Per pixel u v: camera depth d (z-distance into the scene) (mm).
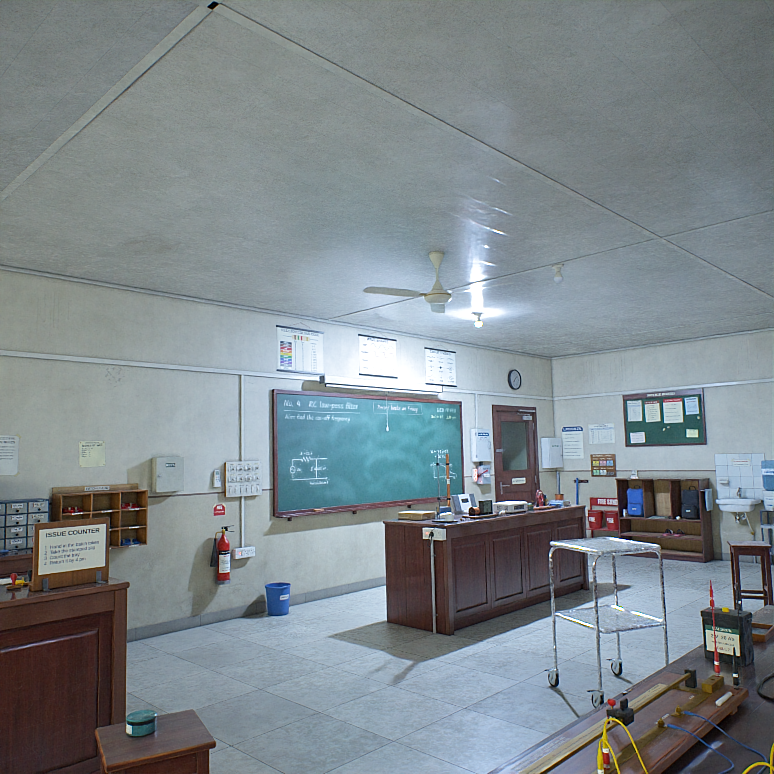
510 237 4707
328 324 7405
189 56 2507
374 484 7670
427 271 5528
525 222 4408
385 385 7735
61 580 3066
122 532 5560
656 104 2940
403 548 5880
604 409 10081
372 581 7538
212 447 6240
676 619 5823
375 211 4143
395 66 2604
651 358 9617
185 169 3479
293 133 3122
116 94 2745
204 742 2053
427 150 3330
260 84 2707
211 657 5038
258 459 6594
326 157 3380
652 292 6463
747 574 7798
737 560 5917
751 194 4015
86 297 5520
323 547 7087
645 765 1194
